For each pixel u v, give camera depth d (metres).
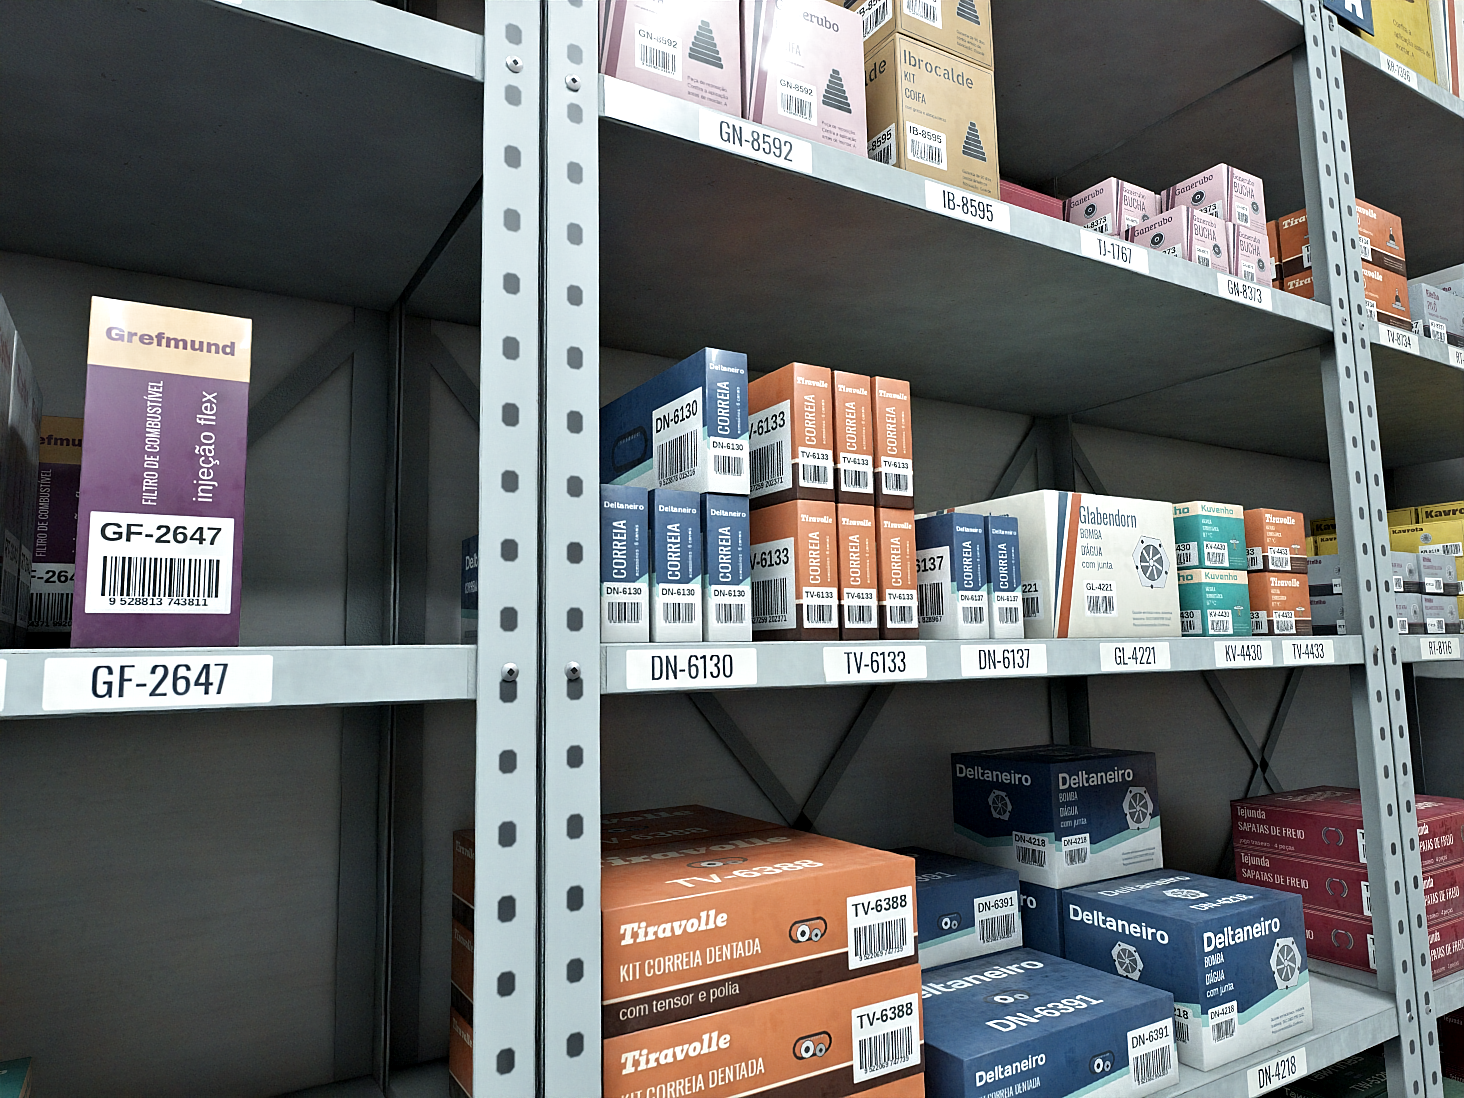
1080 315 0.955
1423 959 0.972
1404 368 1.161
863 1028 0.628
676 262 0.808
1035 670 0.732
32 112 0.572
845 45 0.715
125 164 0.633
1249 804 1.154
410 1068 0.839
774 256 0.800
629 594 0.576
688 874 0.631
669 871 0.641
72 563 0.660
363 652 0.484
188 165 0.636
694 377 0.633
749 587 0.622
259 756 0.820
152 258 0.779
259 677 0.459
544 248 0.558
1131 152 1.327
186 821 0.787
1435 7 1.292
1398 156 1.351
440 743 0.899
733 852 0.699
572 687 0.537
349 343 0.889
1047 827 0.950
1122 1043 0.752
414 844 0.871
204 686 0.447
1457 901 1.046
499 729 0.513
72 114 0.575
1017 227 0.777
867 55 0.779
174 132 0.596
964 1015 0.750
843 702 1.144
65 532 0.660
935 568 0.733
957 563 0.716
